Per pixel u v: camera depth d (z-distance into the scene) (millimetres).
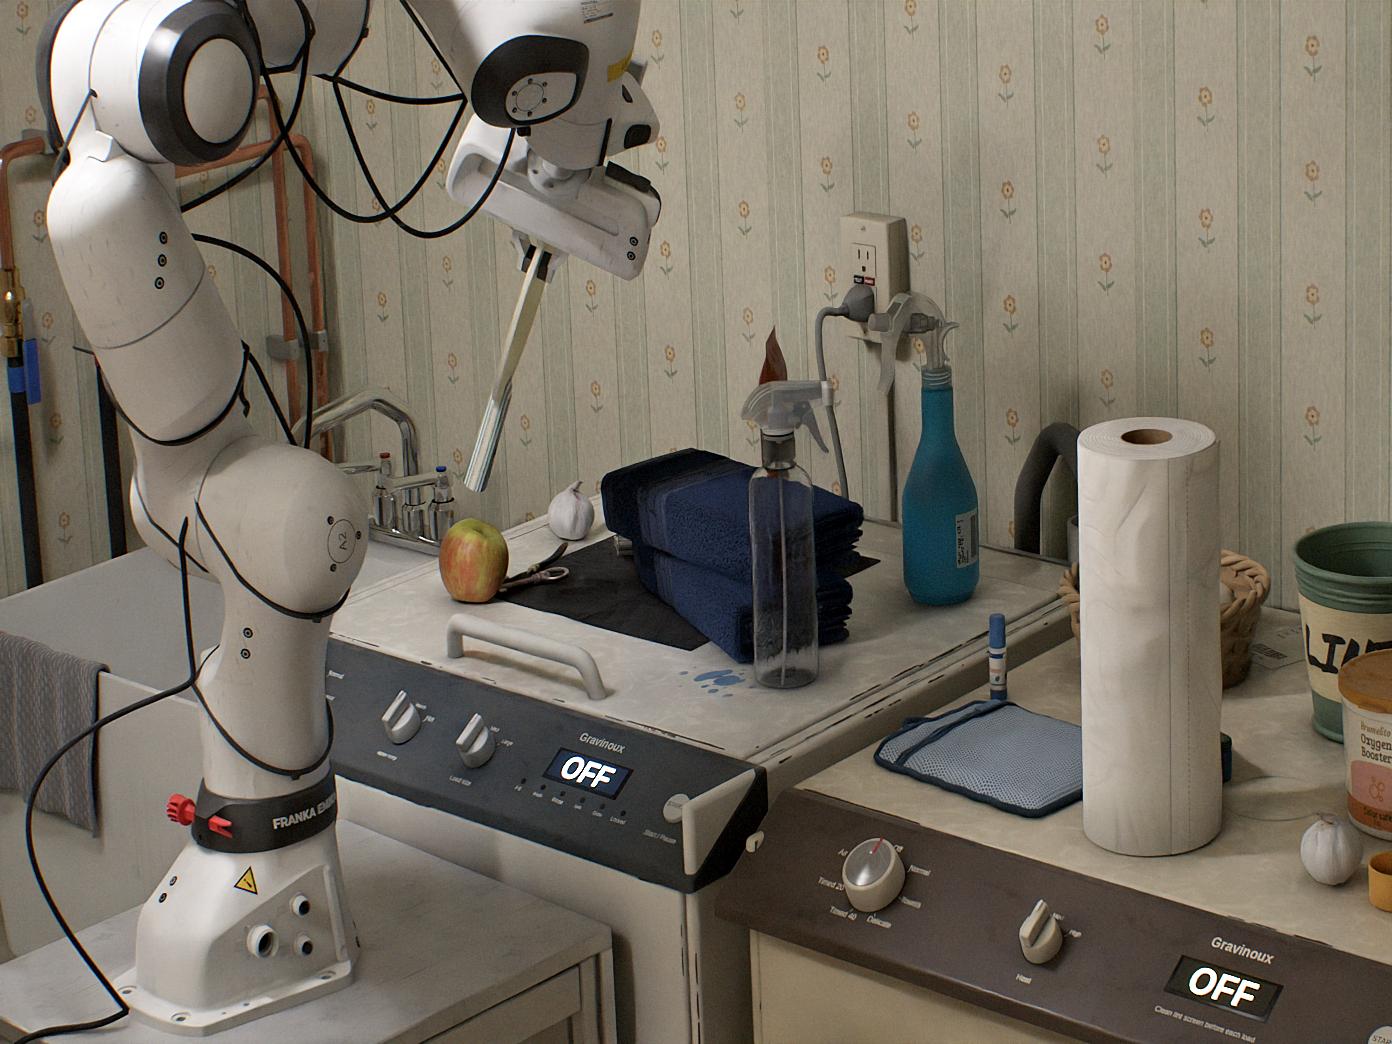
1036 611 3196
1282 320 3232
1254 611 2976
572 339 3906
